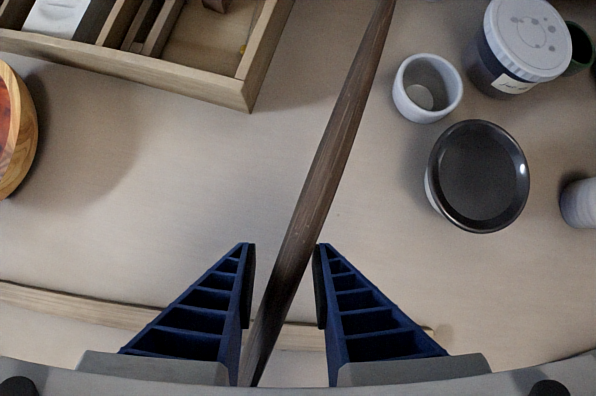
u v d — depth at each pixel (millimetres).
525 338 316
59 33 305
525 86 287
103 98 345
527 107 331
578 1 338
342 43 341
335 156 121
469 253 324
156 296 330
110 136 342
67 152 342
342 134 122
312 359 322
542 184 326
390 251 326
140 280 331
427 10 341
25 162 306
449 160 272
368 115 335
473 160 272
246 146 337
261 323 114
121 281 332
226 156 337
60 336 330
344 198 331
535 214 324
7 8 307
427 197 329
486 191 270
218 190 335
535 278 320
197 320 92
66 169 341
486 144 272
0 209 341
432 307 322
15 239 338
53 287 334
